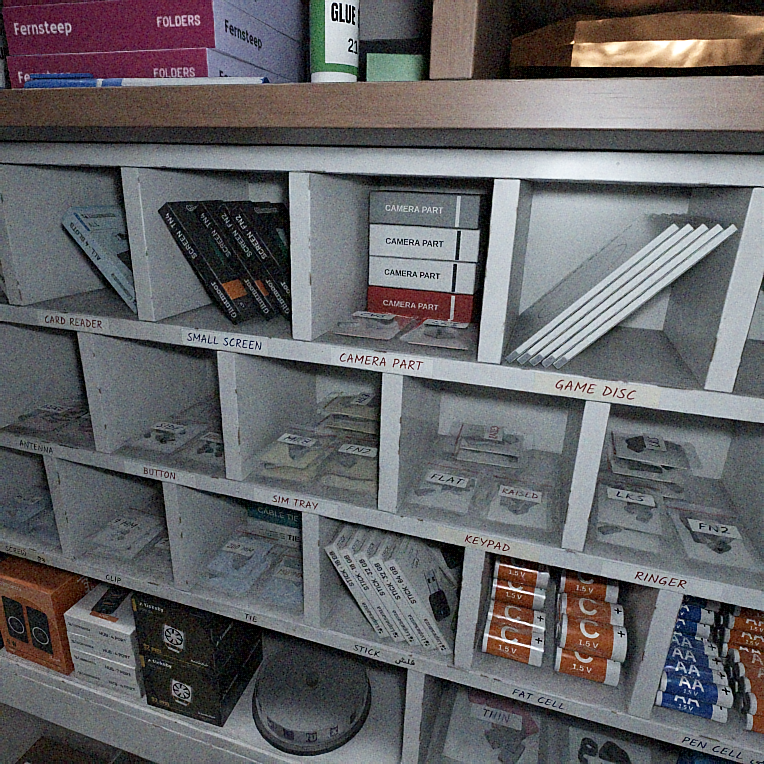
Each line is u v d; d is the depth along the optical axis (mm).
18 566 642
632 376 346
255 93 239
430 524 413
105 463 498
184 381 585
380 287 467
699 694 405
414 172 336
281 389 505
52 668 648
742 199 301
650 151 302
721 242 304
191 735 592
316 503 439
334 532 482
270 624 499
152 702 607
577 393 348
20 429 536
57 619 616
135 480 630
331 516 439
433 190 485
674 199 432
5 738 1054
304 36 380
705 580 362
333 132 253
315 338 404
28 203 462
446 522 413
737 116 191
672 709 418
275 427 504
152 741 617
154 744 617
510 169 319
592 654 427
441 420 554
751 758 393
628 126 201
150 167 403
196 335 423
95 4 299
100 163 401
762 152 279
